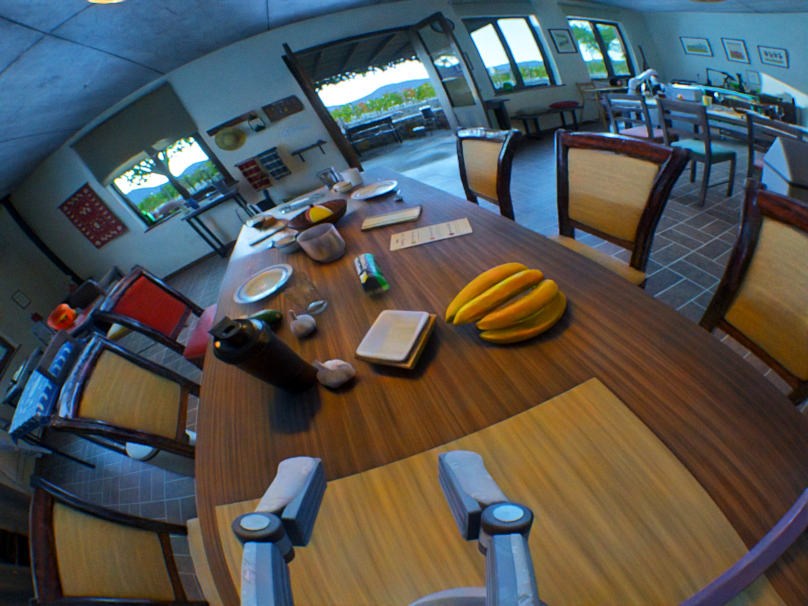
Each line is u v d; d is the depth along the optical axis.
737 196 1.560
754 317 0.435
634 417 0.305
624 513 0.221
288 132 3.067
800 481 0.123
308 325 0.621
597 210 0.866
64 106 1.194
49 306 2.924
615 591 0.138
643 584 0.131
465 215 0.854
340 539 0.286
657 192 0.639
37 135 1.273
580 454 0.296
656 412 0.309
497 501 0.065
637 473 0.252
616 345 0.405
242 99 2.607
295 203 1.540
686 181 1.903
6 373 1.772
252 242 1.256
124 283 1.185
